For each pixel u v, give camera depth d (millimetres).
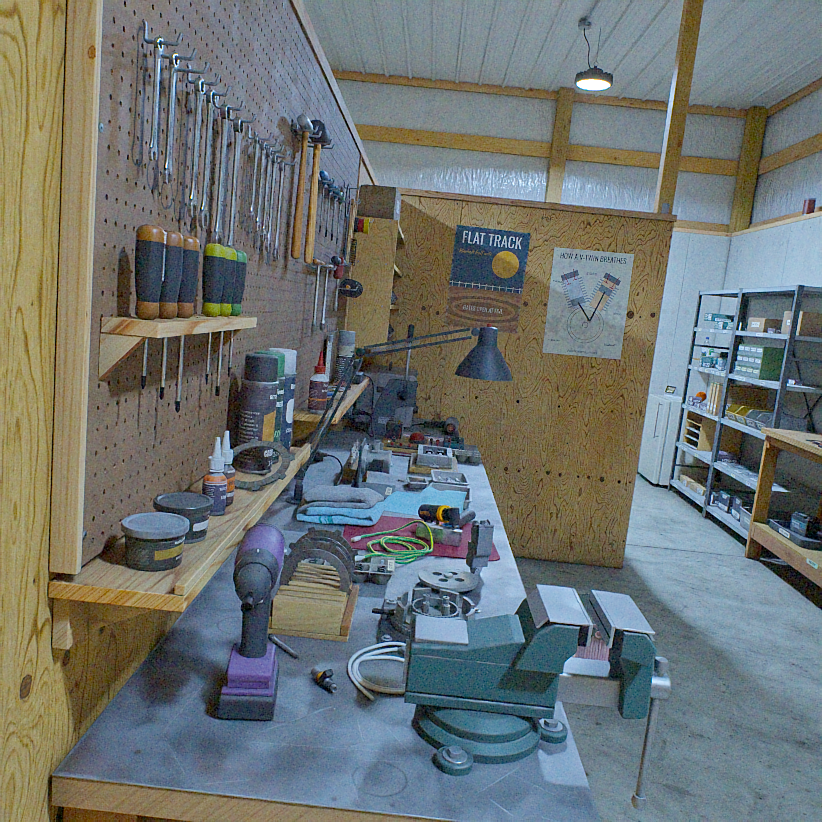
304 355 2187
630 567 4614
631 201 7404
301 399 2217
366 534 1819
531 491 4504
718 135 7285
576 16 5448
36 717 808
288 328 1893
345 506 1895
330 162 2296
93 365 801
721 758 2624
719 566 4817
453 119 7357
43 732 829
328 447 2840
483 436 4466
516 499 4515
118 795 849
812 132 6246
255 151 1314
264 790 855
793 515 4834
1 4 616
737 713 2951
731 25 5322
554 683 974
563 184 7395
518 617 1044
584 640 946
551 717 981
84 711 934
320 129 1779
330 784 877
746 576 4669
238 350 1413
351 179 2860
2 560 707
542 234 4286
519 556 4565
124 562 874
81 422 774
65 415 773
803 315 4930
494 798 882
